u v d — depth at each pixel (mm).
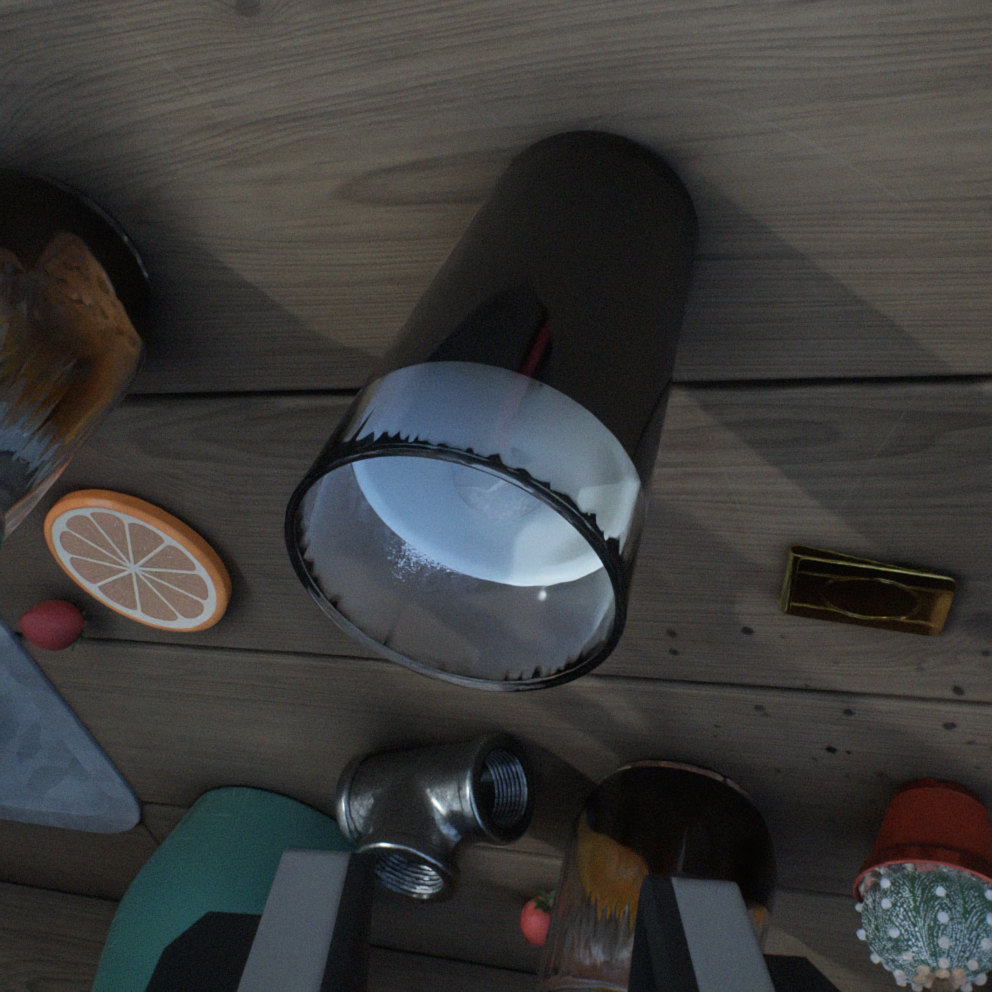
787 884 534
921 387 336
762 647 429
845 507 372
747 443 366
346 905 86
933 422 341
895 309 319
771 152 299
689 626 432
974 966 408
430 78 312
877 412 344
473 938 668
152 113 344
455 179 331
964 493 355
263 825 595
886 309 320
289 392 415
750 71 286
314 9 308
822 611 399
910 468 354
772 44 280
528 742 515
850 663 421
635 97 299
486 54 303
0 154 371
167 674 563
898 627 395
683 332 344
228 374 410
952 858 419
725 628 427
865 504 369
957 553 372
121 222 377
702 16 280
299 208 353
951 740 434
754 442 365
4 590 553
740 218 314
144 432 445
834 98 285
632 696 471
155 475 461
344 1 304
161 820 679
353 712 539
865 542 380
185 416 432
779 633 421
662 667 453
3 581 548
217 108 337
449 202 336
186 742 605
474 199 333
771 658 432
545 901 595
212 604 497
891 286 315
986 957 414
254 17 314
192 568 484
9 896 808
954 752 438
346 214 349
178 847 592
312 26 311
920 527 369
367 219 349
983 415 334
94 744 632
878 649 412
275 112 332
